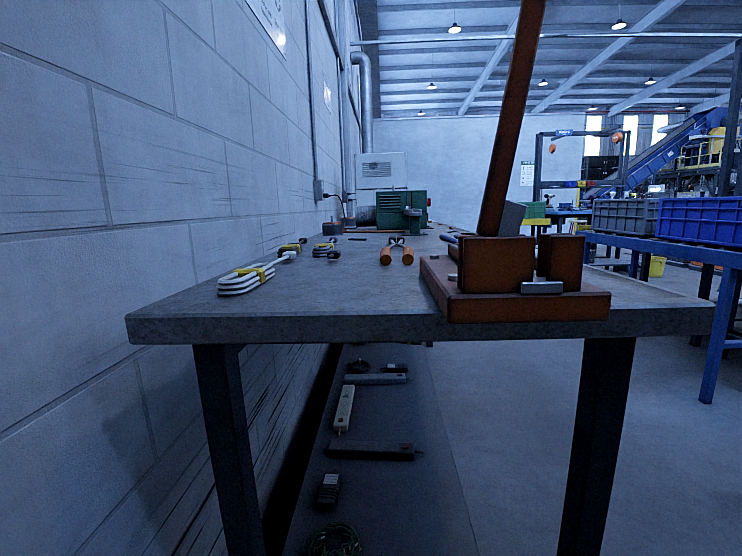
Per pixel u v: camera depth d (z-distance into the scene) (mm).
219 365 454
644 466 1236
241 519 506
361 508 901
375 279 541
